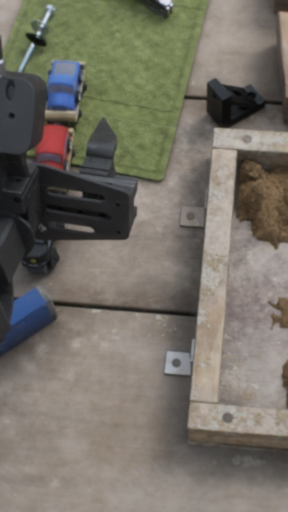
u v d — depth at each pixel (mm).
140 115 897
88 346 795
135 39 941
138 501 732
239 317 787
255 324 784
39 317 782
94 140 657
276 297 794
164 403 768
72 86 858
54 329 803
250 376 763
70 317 808
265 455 744
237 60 927
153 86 912
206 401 719
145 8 959
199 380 727
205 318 751
